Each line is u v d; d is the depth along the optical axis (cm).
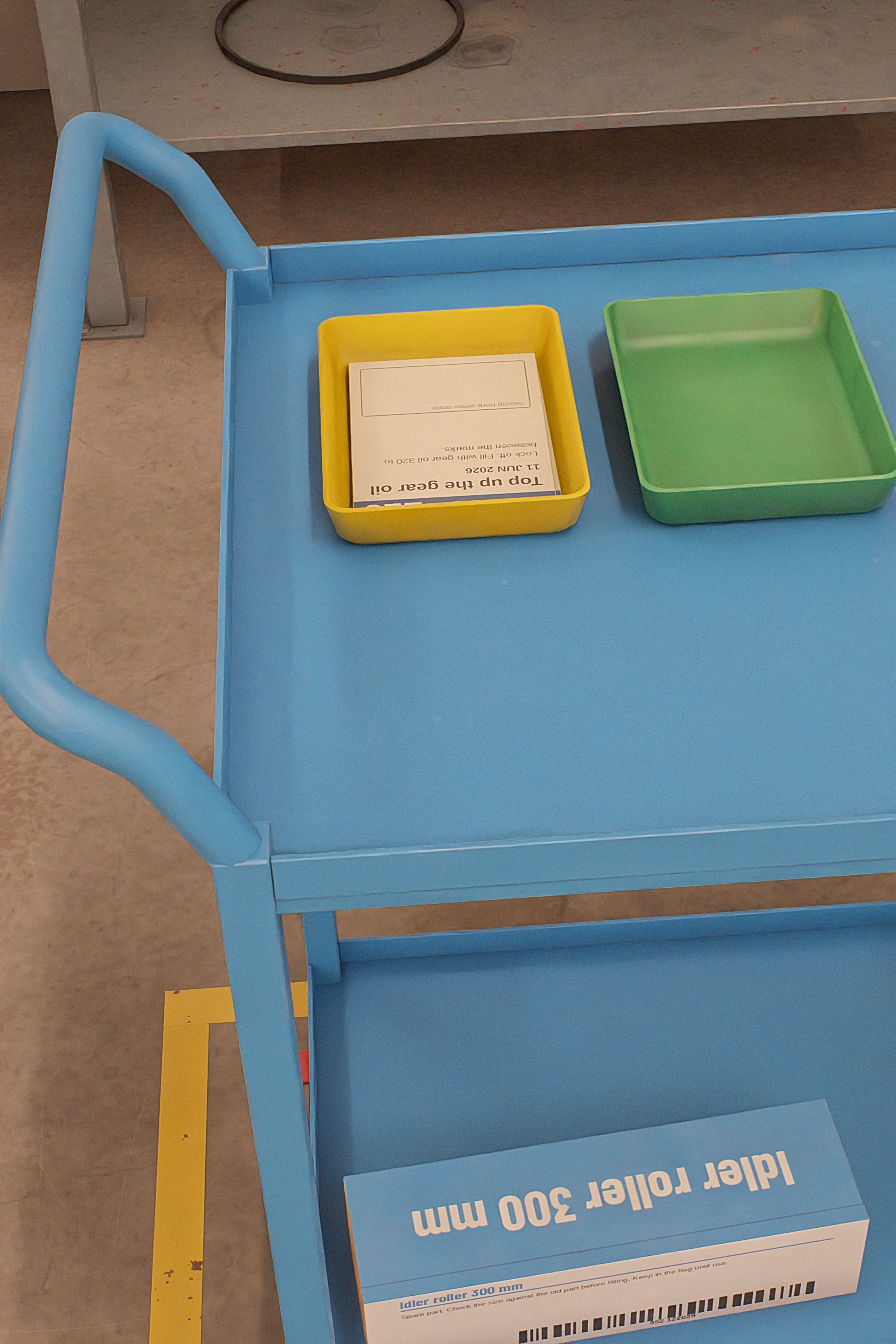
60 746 83.5
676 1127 145.6
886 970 166.8
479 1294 137.7
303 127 254.7
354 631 103.0
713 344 120.0
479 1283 137.0
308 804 94.3
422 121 255.0
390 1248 139.1
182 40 273.3
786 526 108.1
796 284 125.2
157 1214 171.8
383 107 257.9
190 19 277.8
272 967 93.0
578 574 105.7
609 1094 158.7
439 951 169.0
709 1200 141.1
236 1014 95.0
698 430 114.0
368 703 99.1
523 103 257.6
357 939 167.6
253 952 92.2
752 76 261.1
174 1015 187.0
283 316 124.2
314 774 95.7
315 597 105.0
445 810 93.8
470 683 100.0
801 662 100.4
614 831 92.5
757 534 107.7
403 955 169.0
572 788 94.6
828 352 118.6
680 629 102.4
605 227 125.9
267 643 102.5
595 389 117.7
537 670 100.5
